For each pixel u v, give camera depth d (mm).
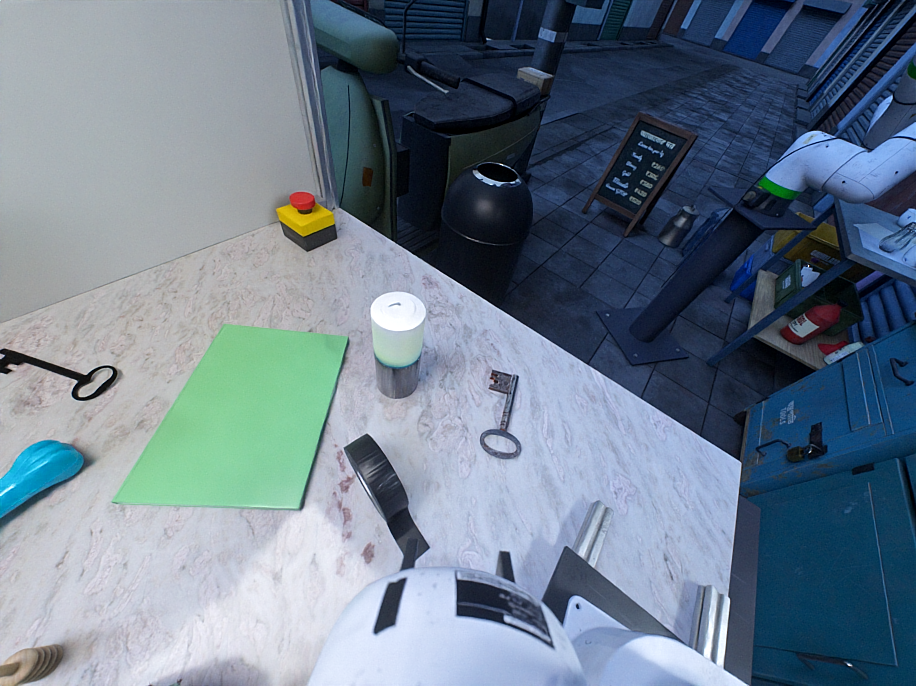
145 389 376
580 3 1894
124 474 321
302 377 408
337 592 292
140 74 375
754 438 1349
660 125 2209
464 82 1595
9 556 271
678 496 402
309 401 390
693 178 3764
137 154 410
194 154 456
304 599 285
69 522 291
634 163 2385
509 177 1292
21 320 404
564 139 3884
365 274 562
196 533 301
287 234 578
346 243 607
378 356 359
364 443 303
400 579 92
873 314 2090
